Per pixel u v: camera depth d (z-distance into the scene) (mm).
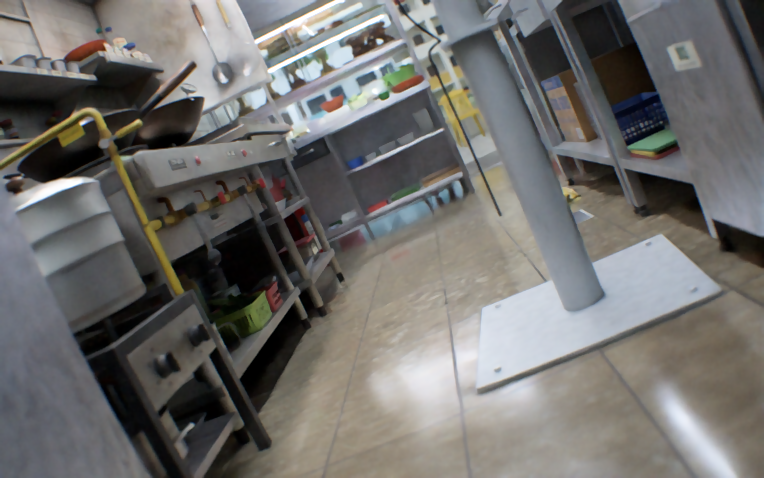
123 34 3480
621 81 2664
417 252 3289
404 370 1726
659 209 2038
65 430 914
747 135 1043
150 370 1235
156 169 1619
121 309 1441
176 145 2353
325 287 3525
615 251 1852
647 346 1206
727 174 1201
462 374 1518
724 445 810
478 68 1452
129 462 1033
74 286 1239
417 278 2722
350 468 1301
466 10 1436
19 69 2093
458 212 3939
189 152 1901
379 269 3314
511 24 3387
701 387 976
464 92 10309
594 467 923
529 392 1268
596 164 3360
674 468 823
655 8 1086
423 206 5026
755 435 791
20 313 928
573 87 2677
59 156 1720
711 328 1140
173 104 2229
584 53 1974
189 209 1747
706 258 1465
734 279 1280
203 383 1792
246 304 2281
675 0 1071
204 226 2016
